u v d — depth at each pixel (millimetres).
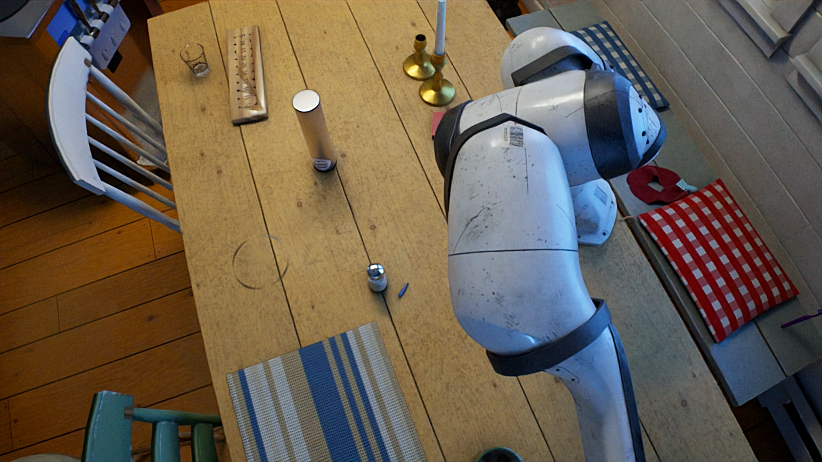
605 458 403
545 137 414
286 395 908
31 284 1775
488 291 378
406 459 862
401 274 1013
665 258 1359
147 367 1654
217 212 1071
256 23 1315
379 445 872
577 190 949
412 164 1124
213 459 1004
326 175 1112
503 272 375
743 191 1495
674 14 1522
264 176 1110
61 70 1063
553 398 909
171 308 1746
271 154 1135
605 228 1049
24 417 1565
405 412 897
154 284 1784
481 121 491
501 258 377
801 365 1225
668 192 1440
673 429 882
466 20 1320
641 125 445
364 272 1015
